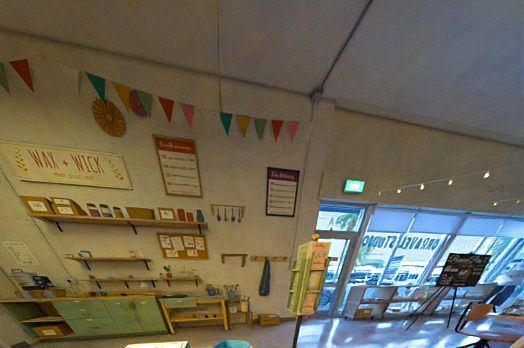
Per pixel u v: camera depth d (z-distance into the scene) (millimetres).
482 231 3434
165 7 1290
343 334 2738
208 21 1363
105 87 1636
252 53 1559
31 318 2482
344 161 2385
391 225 2990
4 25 1368
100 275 2547
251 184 2277
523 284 5509
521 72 1735
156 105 1755
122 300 2403
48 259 2314
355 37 1466
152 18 1343
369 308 3565
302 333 2821
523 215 3348
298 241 2828
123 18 1341
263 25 1389
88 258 2228
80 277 2511
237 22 1371
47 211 1903
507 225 3469
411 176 2660
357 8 1309
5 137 1688
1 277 2262
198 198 2253
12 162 1774
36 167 1825
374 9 1315
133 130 1820
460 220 3197
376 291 3871
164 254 2543
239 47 1517
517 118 2238
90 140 1802
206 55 1568
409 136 2367
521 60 1638
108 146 1849
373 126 2232
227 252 2710
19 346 2334
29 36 1426
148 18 1343
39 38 1439
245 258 2819
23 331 2416
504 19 1376
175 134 1894
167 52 1543
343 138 2242
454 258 2340
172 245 2497
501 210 3189
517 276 3716
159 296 2722
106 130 1773
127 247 2411
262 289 3056
